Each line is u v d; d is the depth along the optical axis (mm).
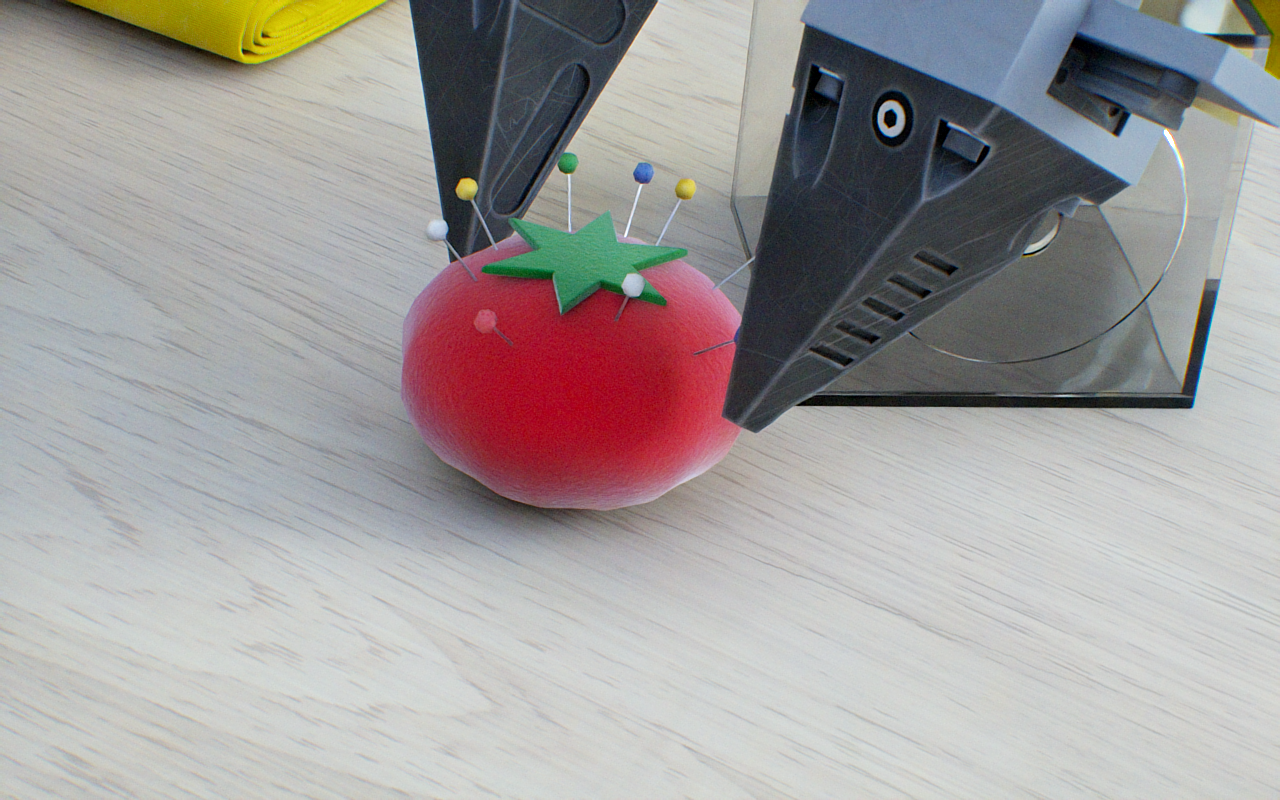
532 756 465
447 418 503
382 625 490
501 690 479
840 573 514
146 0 649
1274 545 533
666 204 619
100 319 562
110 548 501
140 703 468
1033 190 464
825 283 473
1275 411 572
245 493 518
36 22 664
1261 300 608
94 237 587
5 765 452
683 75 670
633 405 495
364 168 621
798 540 521
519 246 517
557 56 535
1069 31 448
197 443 530
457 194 515
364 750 463
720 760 469
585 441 495
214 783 453
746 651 493
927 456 548
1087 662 499
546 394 494
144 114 632
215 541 506
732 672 488
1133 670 498
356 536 510
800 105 474
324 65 659
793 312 479
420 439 537
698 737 473
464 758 464
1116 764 477
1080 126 458
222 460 526
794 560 516
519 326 499
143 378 546
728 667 489
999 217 467
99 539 503
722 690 484
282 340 561
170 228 593
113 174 609
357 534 511
